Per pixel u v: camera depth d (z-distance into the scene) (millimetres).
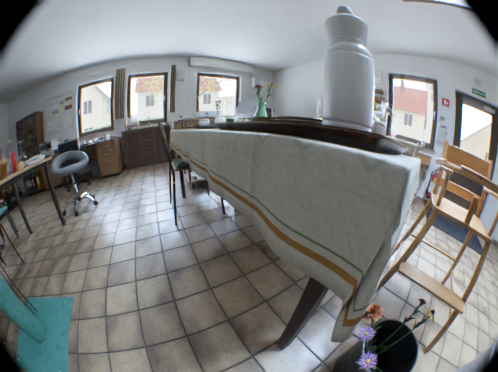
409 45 964
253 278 837
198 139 558
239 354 451
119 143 2635
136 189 1927
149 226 1205
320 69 2939
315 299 283
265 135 245
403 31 763
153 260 879
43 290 333
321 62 2836
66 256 670
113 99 2398
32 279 320
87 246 838
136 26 1168
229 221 1360
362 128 183
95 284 590
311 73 3184
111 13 619
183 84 3173
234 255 999
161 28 1465
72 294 454
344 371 277
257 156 270
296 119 277
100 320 417
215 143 415
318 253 185
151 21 1189
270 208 252
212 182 452
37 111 1037
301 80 3505
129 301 580
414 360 140
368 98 164
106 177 2430
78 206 1359
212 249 1037
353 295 147
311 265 195
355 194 140
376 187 120
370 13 787
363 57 138
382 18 763
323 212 173
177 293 698
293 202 207
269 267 915
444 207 374
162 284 731
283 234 226
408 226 1255
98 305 485
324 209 172
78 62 1239
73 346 210
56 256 620
